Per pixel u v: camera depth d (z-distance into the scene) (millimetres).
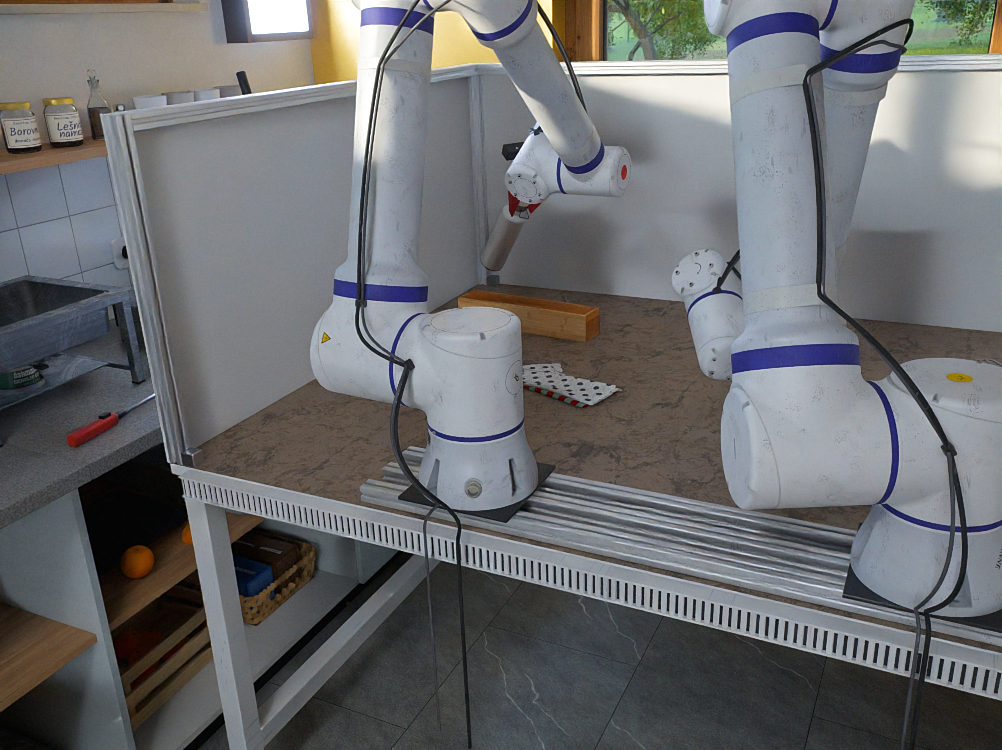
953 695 2349
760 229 1168
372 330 1481
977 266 2205
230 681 1910
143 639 2390
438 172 2494
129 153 1534
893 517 1195
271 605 2564
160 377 1674
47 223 2336
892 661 1194
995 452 1109
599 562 1381
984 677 1151
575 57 2881
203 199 1729
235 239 1819
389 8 1422
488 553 1435
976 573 1161
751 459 1113
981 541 1155
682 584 1320
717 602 1278
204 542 1790
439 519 1507
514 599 2786
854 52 1177
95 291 2031
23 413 1955
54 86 2319
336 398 2001
